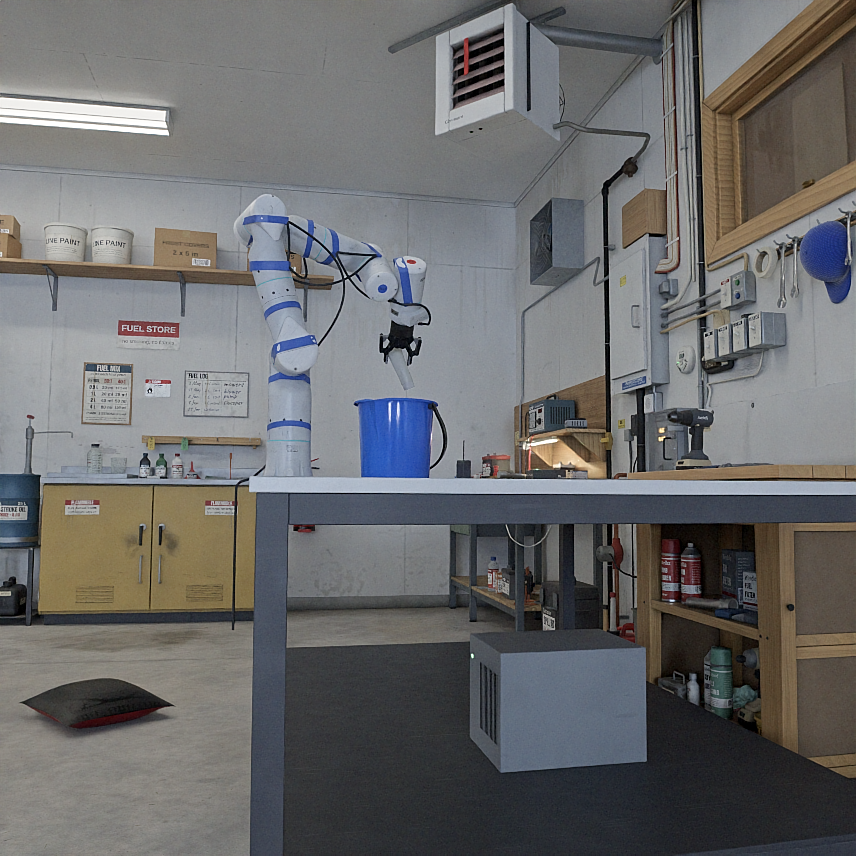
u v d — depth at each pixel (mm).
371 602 5604
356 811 1441
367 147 5101
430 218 5925
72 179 5429
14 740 2553
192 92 4389
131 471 5322
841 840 1332
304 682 2429
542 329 5393
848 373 2485
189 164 5369
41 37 3833
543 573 5264
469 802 1487
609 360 4201
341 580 5586
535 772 1651
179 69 4145
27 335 5292
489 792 1538
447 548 5756
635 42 3708
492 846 1299
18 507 4796
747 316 2904
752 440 2844
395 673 2562
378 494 1208
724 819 1405
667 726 1981
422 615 5314
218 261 5586
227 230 5616
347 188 5797
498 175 5543
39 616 5097
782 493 1346
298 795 1515
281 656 1158
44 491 4779
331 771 1650
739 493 1328
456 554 5766
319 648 2964
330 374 5684
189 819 1957
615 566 3886
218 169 5455
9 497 4776
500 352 5953
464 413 5860
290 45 3922
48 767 2308
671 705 2179
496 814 1431
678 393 3550
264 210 2165
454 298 5914
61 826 1899
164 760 2390
